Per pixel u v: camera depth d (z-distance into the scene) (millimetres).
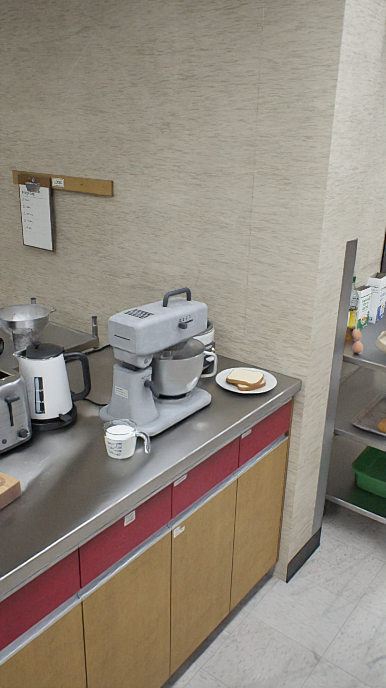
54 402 1660
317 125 1753
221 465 1764
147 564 1568
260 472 1999
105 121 2281
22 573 1165
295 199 1865
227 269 2110
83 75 2287
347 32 1654
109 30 2145
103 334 2646
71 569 1319
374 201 2834
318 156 1778
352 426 2498
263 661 2015
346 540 2613
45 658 1323
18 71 2515
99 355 2208
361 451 2953
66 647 1374
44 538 1236
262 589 2327
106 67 2203
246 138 1915
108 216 2416
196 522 1727
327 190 1798
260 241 1990
